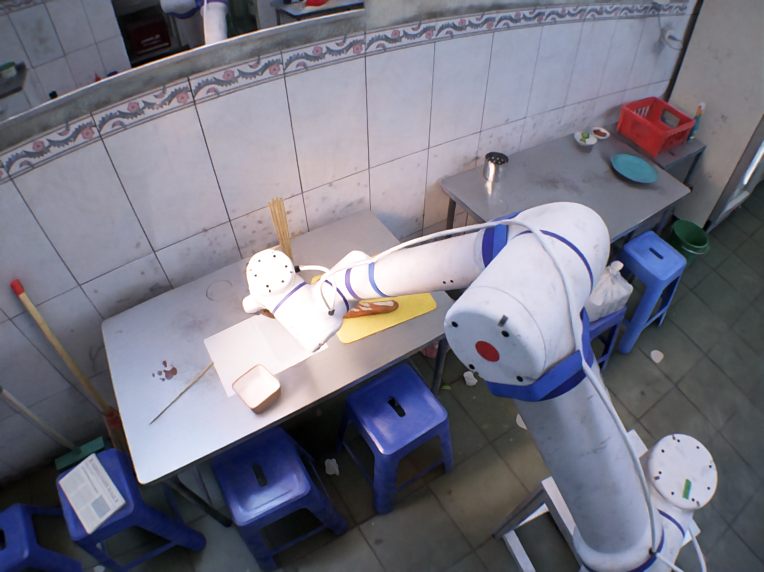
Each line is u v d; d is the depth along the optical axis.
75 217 1.073
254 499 1.173
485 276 0.484
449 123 1.576
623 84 1.967
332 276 0.941
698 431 1.681
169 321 1.298
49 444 1.547
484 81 1.519
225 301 1.344
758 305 2.113
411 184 1.692
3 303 1.088
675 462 0.744
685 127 1.875
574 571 1.376
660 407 1.770
